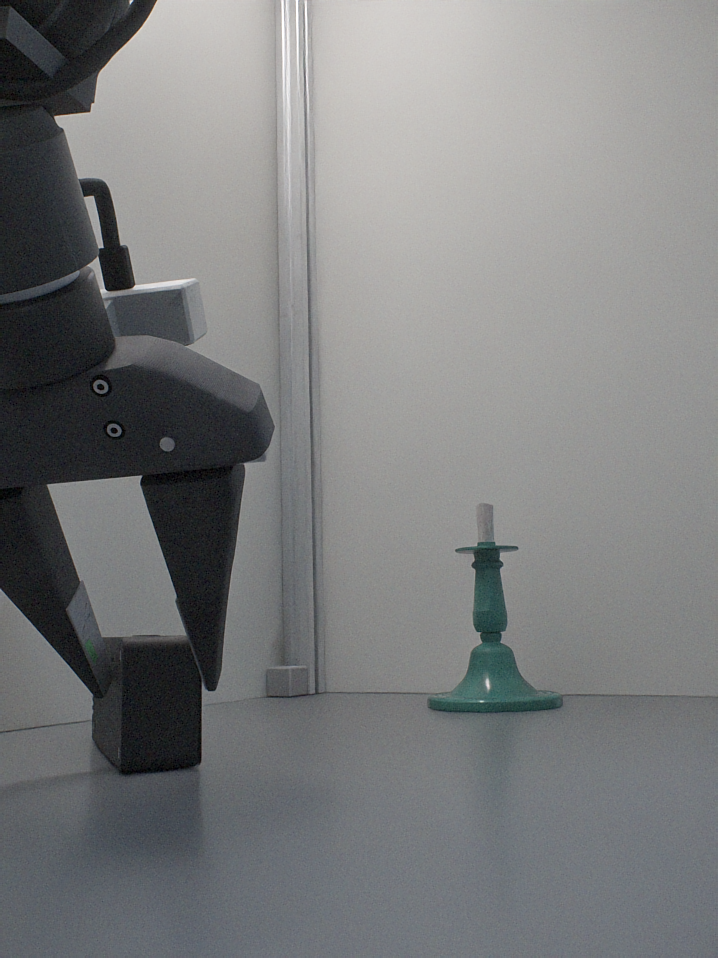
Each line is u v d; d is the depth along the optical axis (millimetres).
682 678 740
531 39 884
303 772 402
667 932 184
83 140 731
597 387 807
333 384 943
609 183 826
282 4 1007
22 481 359
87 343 334
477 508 723
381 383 915
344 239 960
